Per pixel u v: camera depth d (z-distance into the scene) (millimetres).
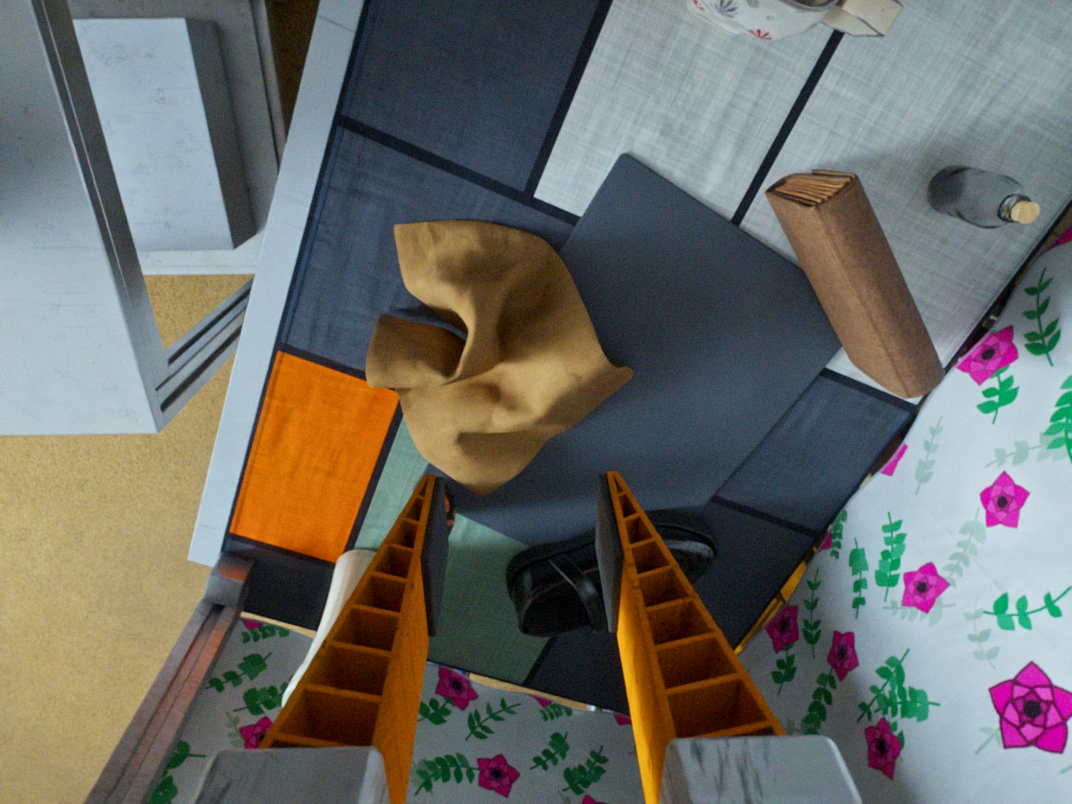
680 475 695
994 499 559
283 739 105
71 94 549
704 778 94
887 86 533
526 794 724
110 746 1913
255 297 602
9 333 619
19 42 513
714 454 684
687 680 127
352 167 550
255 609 767
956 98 538
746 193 568
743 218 578
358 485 693
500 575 753
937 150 556
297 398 645
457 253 571
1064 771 444
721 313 614
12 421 661
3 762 1933
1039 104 542
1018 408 568
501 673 824
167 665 637
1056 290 568
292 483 690
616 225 575
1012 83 534
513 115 535
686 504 712
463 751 740
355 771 95
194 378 750
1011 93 537
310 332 615
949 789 511
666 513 705
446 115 534
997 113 544
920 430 664
